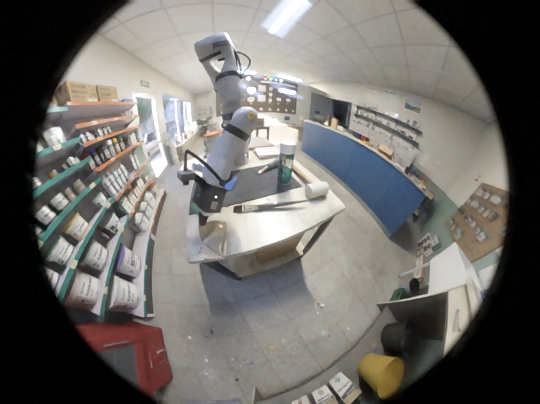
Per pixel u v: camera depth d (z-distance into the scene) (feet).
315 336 0.911
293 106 9.906
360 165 4.387
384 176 3.131
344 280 2.235
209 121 17.141
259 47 2.897
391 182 2.800
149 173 3.261
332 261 2.872
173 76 3.227
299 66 5.753
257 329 1.225
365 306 1.199
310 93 9.220
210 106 15.882
